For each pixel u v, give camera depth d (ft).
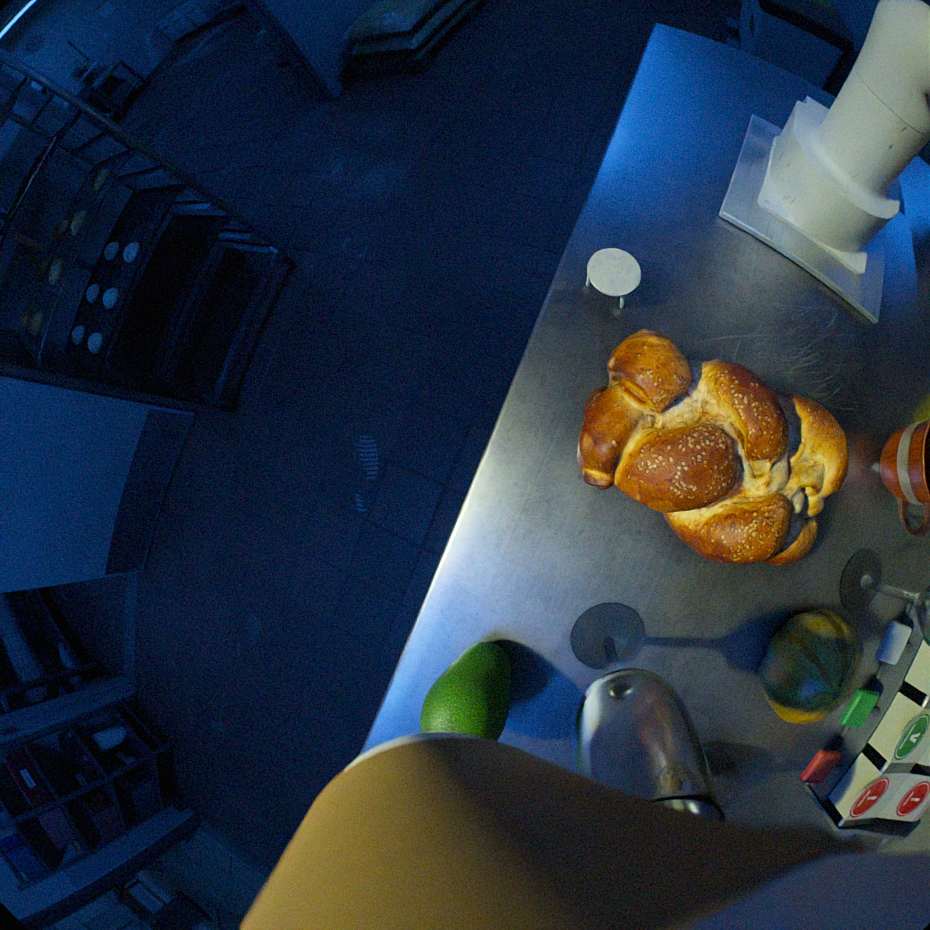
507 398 1.056
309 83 4.508
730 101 0.932
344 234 4.587
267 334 4.728
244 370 4.776
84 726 3.842
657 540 0.957
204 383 4.941
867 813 0.451
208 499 4.810
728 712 0.872
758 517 0.712
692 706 0.899
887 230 0.789
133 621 5.206
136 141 1.809
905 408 0.786
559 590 1.001
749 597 0.891
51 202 1.987
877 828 0.398
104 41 4.644
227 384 4.831
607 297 1.013
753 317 0.923
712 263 0.953
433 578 1.073
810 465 0.749
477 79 4.389
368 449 4.328
